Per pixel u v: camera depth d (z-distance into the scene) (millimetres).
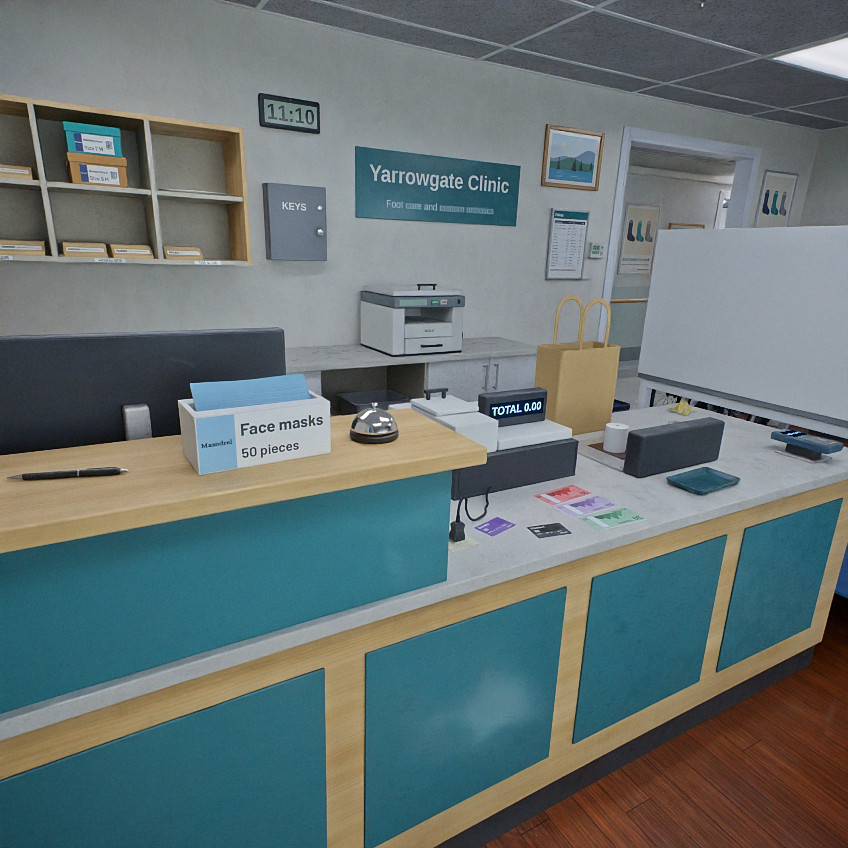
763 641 1890
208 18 2648
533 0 2520
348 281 3291
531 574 1271
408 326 3030
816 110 4309
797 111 4335
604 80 3640
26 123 2432
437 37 2982
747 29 2802
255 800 1056
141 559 821
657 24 2753
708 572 1616
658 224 6591
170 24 2587
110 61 2519
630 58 3227
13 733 786
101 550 791
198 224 2833
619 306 6658
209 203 2832
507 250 3764
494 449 1519
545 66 3394
